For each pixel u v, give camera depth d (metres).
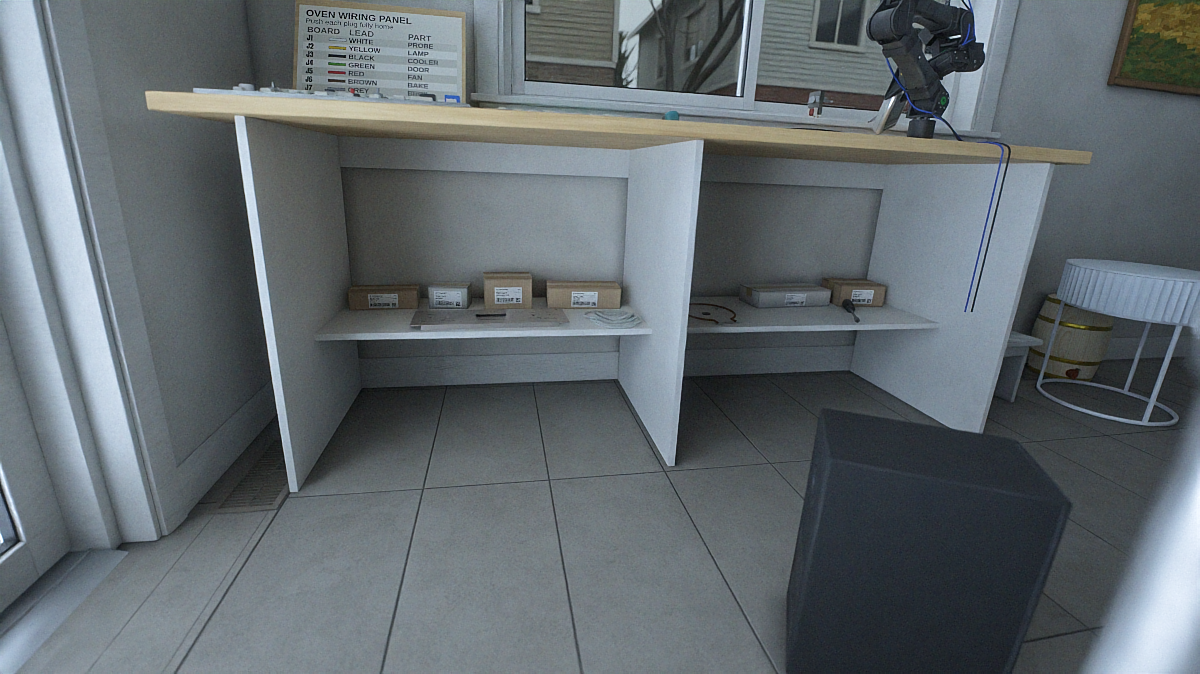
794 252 1.963
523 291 1.637
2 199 0.790
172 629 0.830
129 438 0.957
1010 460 0.700
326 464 1.319
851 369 2.138
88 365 0.908
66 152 0.816
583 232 1.788
